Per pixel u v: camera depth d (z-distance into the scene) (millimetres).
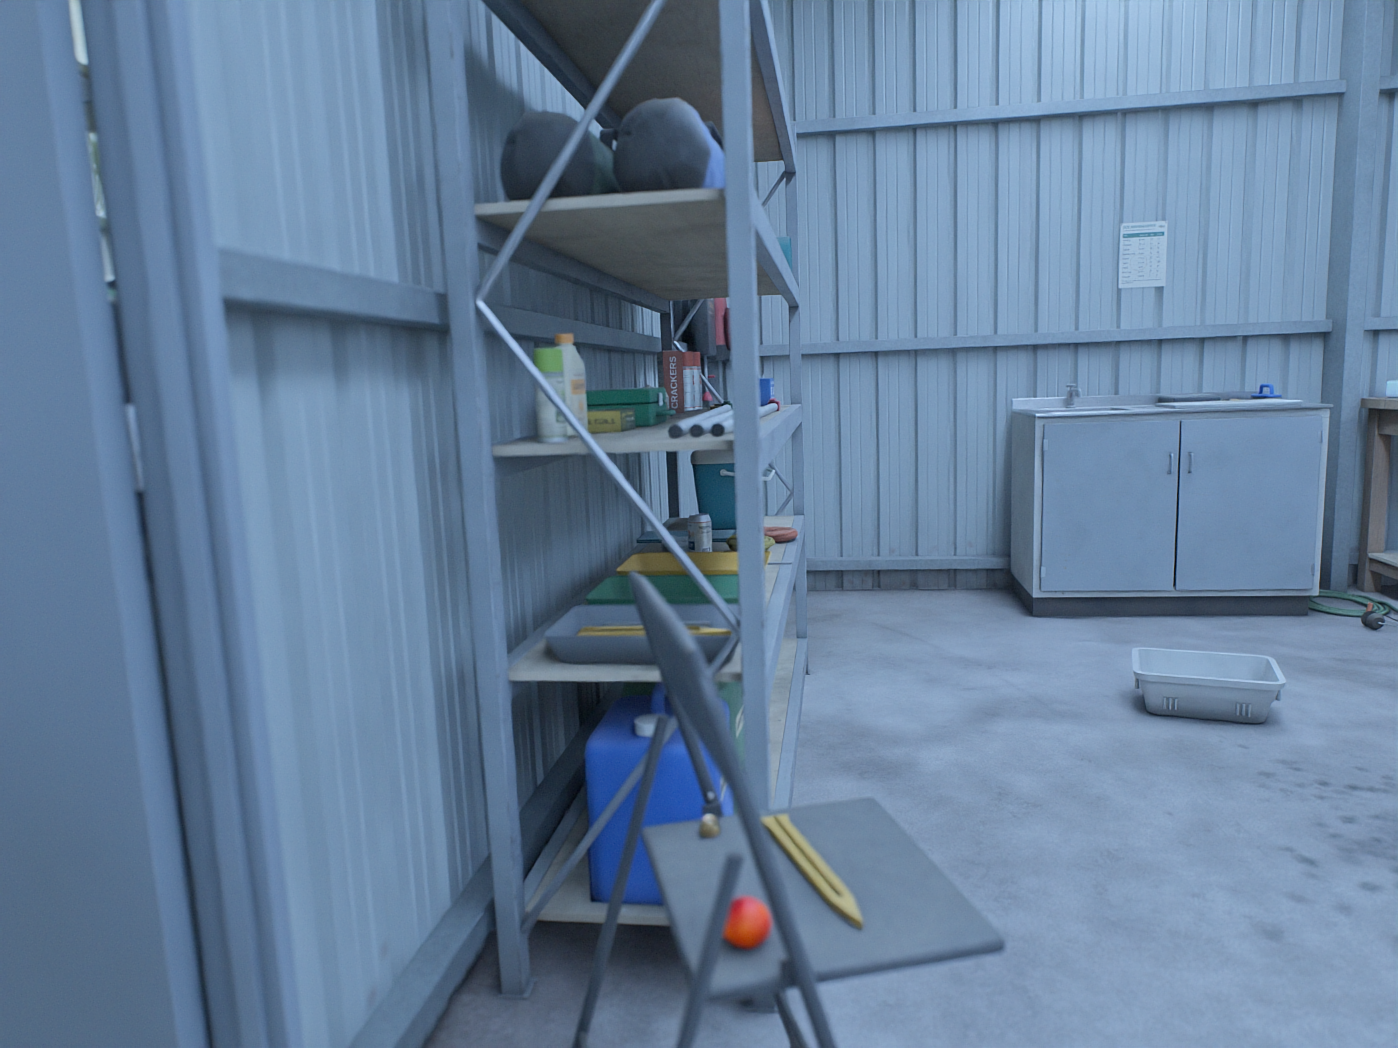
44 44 932
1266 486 4019
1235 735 2855
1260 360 4555
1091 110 4423
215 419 1016
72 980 1118
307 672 1310
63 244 962
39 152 952
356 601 1480
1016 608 4464
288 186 1282
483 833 1945
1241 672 3135
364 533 1472
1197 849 2198
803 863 1277
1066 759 2730
